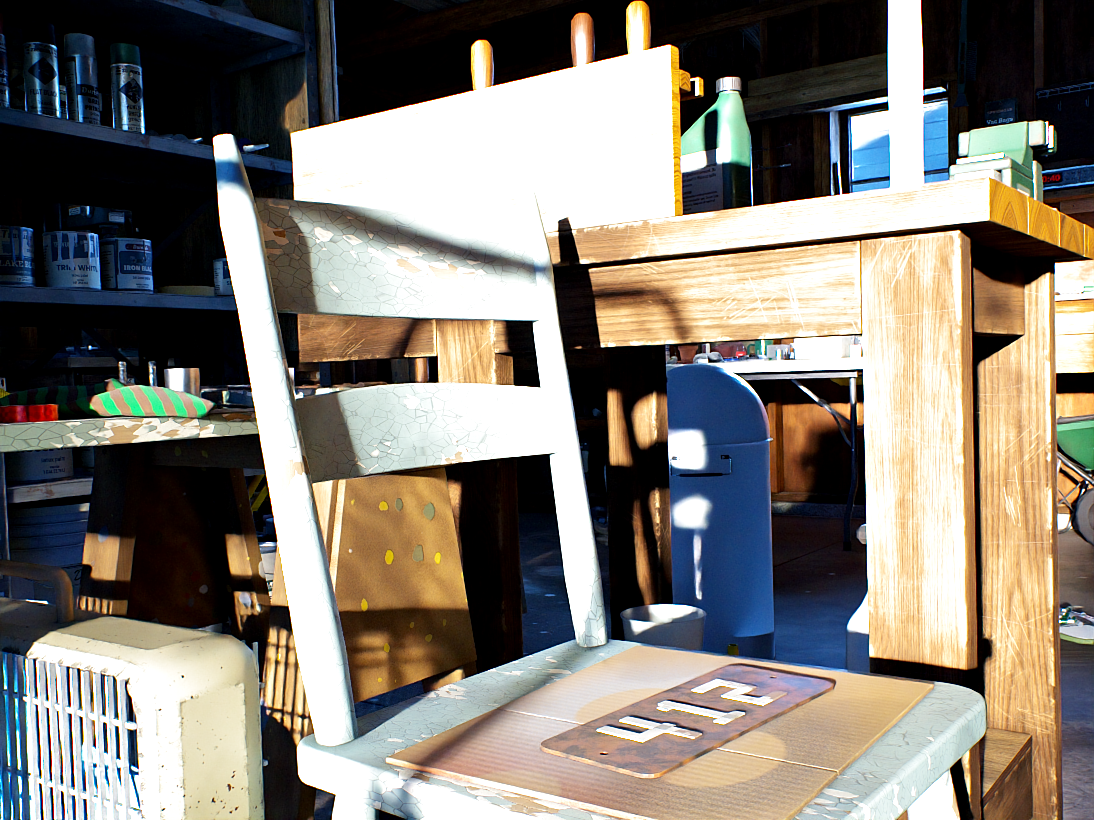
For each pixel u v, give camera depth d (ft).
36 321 9.823
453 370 4.268
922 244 3.192
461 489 4.278
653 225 3.623
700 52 18.111
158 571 4.049
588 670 3.054
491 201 4.015
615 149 3.693
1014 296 4.030
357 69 20.956
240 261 2.567
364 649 3.169
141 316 9.218
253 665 2.460
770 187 17.223
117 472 3.750
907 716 2.606
